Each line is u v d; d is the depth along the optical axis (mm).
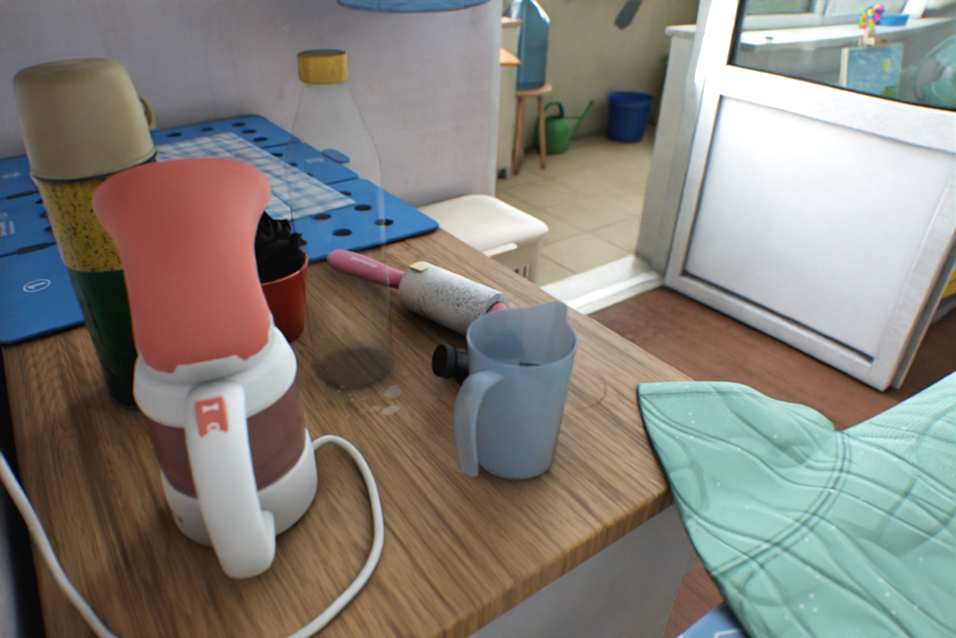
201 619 363
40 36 1046
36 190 922
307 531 416
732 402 522
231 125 1207
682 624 1300
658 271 2577
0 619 340
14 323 612
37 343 597
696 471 460
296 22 1280
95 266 443
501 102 3252
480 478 456
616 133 4118
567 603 473
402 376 558
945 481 436
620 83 4209
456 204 1624
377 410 518
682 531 542
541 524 422
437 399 531
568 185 3465
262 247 538
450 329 615
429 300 602
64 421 504
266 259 542
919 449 464
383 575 389
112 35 1105
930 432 480
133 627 357
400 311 651
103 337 480
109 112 401
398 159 1566
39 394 533
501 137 3357
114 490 444
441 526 420
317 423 505
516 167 3571
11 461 532
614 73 4136
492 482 453
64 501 434
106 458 470
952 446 465
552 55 3785
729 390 536
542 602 447
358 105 1442
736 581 372
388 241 783
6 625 346
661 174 2489
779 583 369
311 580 386
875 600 358
